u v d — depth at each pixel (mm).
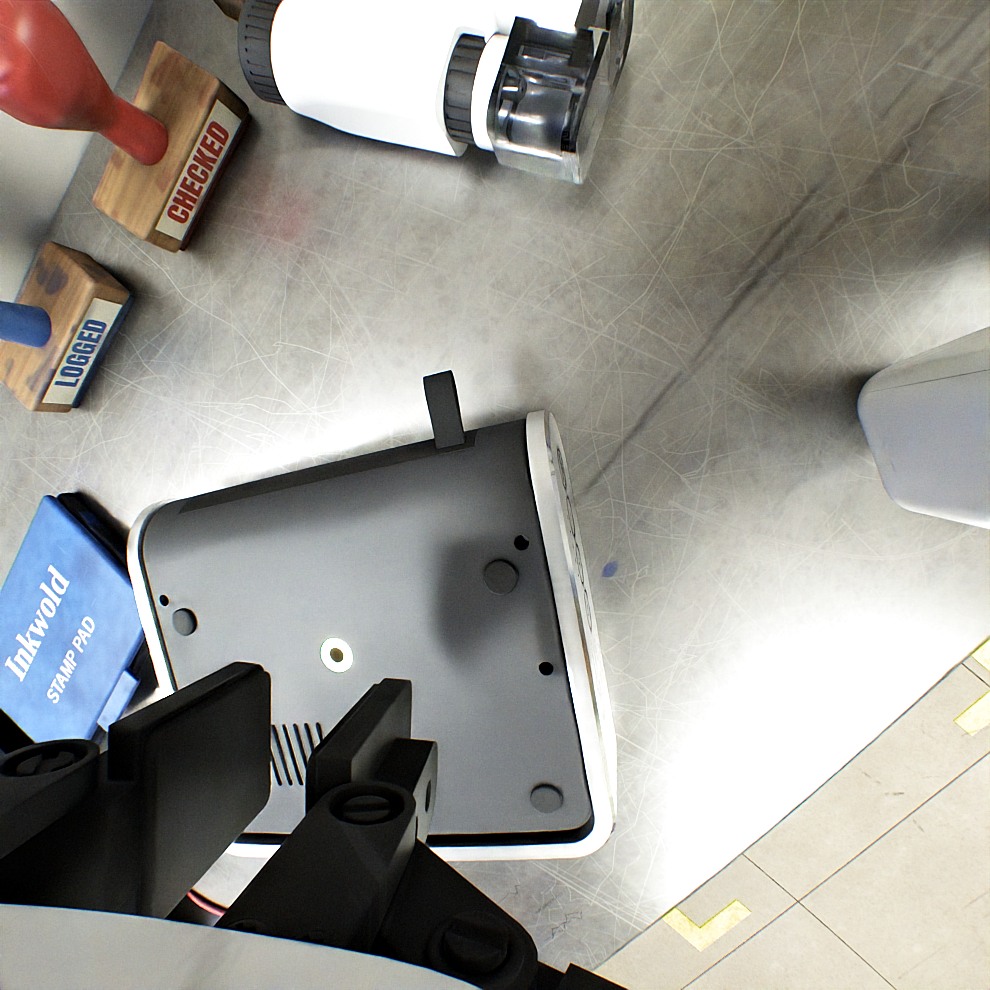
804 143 152
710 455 170
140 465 216
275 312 195
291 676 162
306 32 146
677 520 174
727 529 171
